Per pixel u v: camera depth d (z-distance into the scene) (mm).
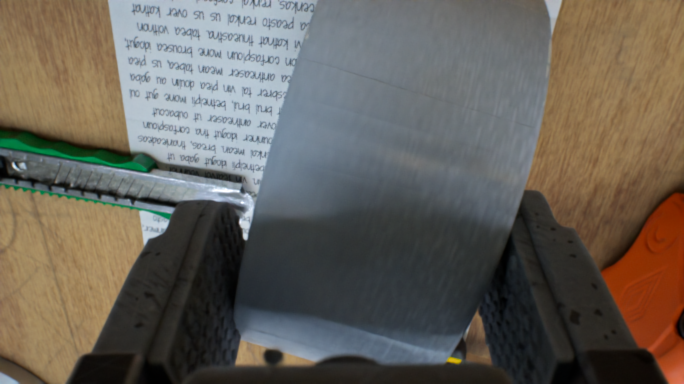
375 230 99
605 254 233
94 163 235
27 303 304
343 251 101
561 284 87
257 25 202
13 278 295
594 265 91
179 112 226
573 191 220
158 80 220
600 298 85
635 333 200
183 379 88
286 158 97
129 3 205
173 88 221
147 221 260
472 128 97
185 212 109
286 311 111
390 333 110
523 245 96
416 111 97
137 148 239
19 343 324
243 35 205
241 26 204
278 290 108
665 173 210
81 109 233
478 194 97
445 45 101
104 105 231
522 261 93
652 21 183
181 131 231
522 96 99
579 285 87
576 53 192
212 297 106
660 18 182
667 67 190
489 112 98
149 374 81
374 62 98
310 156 97
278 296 109
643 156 208
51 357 326
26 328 316
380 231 99
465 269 100
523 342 91
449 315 104
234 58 211
